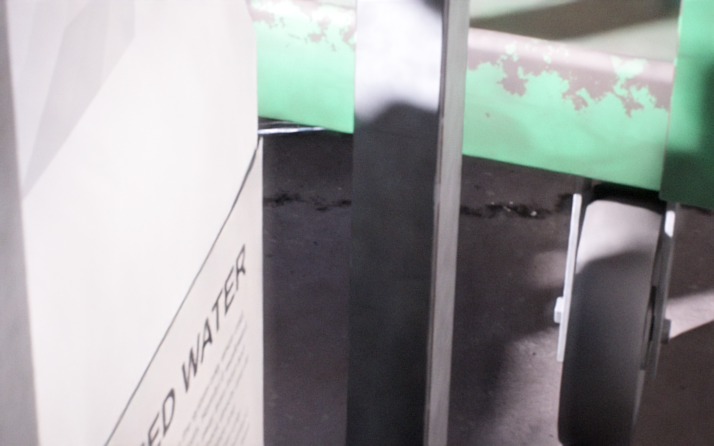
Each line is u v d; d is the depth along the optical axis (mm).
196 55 463
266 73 798
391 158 638
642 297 804
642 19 862
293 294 941
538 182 1009
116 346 430
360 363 681
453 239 639
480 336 922
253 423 547
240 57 488
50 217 406
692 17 735
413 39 615
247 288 519
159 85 448
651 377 843
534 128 780
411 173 639
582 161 781
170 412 472
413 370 677
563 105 771
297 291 943
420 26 612
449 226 627
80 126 421
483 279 952
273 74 798
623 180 781
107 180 424
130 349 439
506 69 770
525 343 920
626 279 804
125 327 434
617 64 760
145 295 443
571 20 861
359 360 680
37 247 400
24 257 260
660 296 830
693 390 899
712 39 737
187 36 462
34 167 408
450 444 870
